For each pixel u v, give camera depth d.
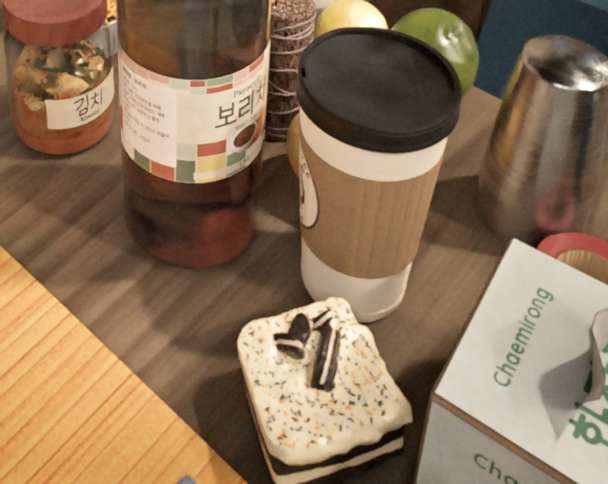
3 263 0.606
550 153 0.571
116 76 0.768
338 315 0.517
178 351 0.553
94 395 0.527
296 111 0.687
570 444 0.407
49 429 0.512
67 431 0.510
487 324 0.457
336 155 0.502
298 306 0.577
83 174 0.675
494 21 1.398
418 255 0.607
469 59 0.679
